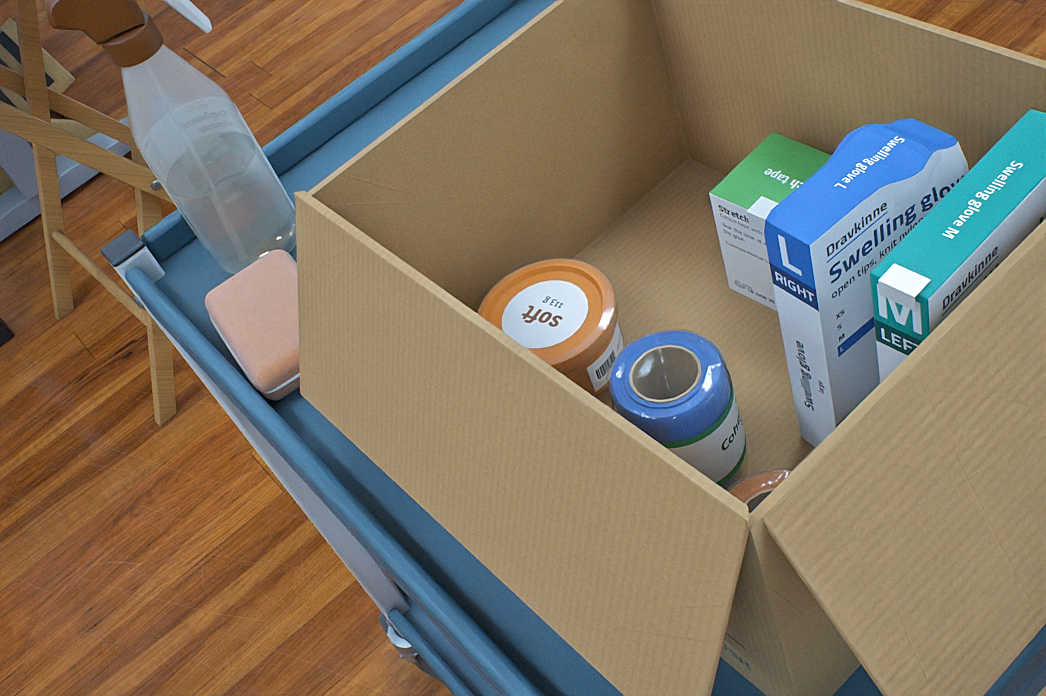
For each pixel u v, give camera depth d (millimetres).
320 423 689
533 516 475
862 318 505
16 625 1534
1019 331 420
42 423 1778
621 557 436
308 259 569
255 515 1538
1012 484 422
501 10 914
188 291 805
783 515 384
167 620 1469
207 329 773
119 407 1751
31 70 1724
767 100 630
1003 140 460
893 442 401
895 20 517
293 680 1360
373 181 584
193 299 798
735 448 550
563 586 472
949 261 430
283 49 2287
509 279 644
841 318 495
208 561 1511
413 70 889
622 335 656
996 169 451
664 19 654
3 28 2380
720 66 643
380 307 526
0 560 1618
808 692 481
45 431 1764
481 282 667
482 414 484
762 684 501
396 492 639
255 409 677
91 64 2474
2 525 1661
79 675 1453
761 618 437
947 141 487
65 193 2143
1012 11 1751
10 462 1742
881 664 403
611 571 443
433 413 515
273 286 738
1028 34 1709
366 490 646
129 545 1568
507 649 559
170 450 1662
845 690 500
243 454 1616
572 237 699
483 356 471
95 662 1458
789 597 425
